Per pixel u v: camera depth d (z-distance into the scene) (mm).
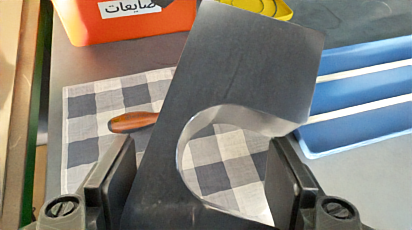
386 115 401
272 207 117
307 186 88
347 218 82
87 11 402
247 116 130
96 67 428
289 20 522
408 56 478
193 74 121
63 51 443
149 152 111
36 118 425
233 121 146
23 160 335
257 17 131
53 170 330
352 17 539
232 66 123
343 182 342
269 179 123
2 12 484
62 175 325
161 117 115
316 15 536
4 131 352
